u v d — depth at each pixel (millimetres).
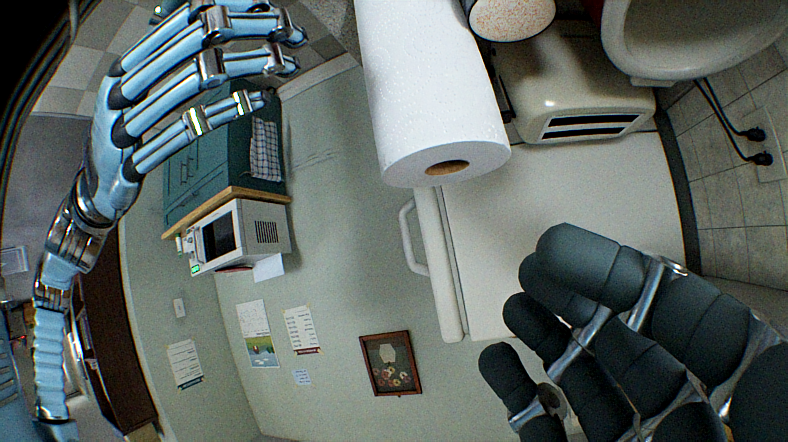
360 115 1242
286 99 1312
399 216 642
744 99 184
